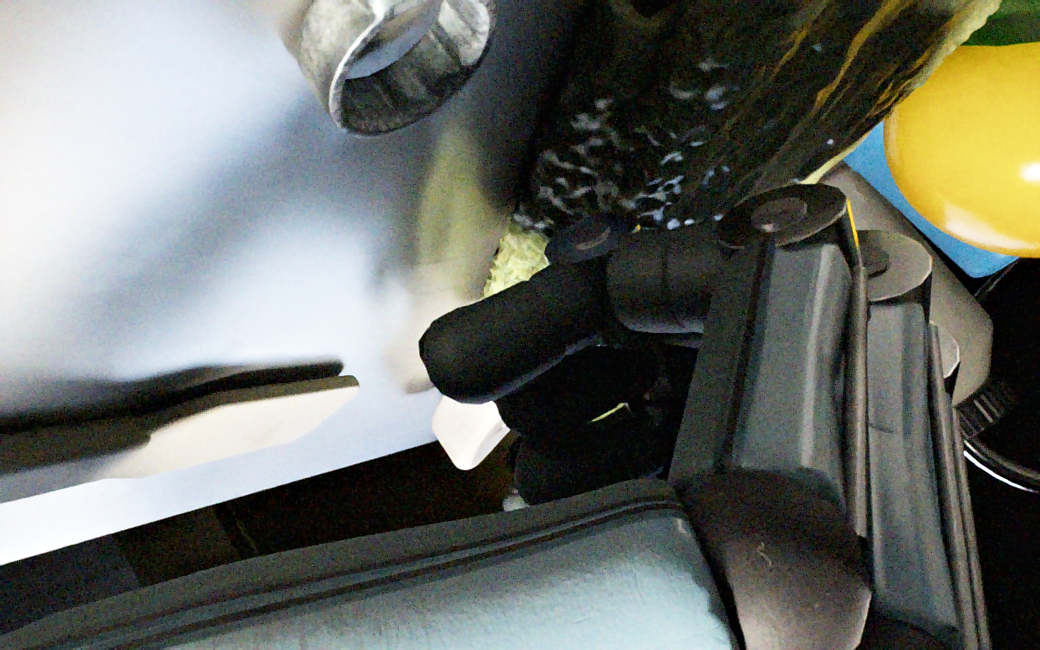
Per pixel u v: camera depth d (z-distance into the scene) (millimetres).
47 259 113
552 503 74
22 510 186
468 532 72
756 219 106
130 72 94
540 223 194
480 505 1895
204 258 138
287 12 100
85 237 114
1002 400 538
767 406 79
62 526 212
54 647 72
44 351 134
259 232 142
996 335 1663
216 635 69
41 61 85
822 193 106
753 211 109
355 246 172
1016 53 321
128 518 241
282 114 117
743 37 133
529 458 153
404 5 97
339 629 67
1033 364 1648
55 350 135
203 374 182
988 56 326
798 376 83
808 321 90
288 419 228
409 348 270
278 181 132
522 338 116
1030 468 857
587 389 146
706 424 78
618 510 69
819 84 174
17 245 107
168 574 1893
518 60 146
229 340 174
